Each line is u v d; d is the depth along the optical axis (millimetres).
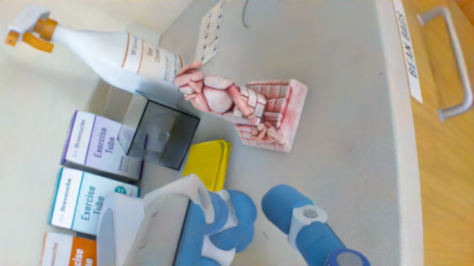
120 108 672
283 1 396
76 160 534
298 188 291
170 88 532
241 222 153
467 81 311
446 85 373
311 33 337
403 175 219
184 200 107
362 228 229
